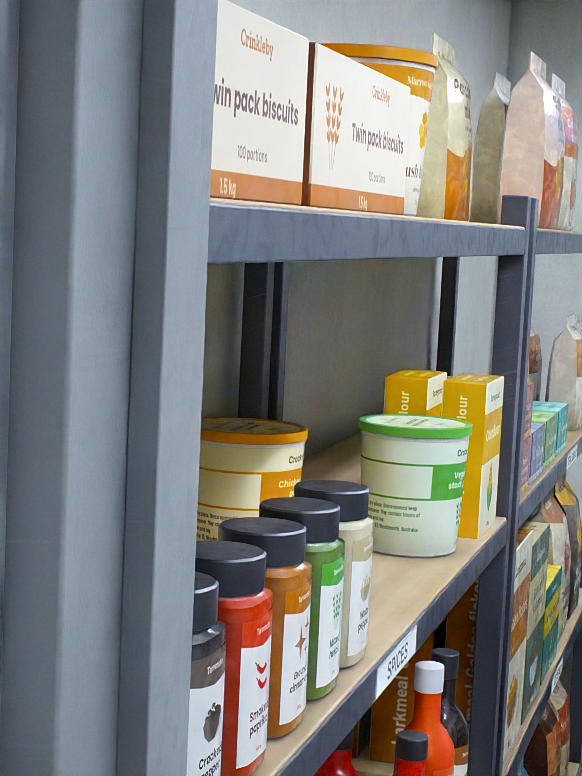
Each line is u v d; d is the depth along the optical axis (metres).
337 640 1.210
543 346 4.249
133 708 0.531
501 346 1.989
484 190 2.492
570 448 2.721
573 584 3.092
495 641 2.027
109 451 0.509
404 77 1.372
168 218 0.512
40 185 0.471
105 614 0.517
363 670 1.280
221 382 2.089
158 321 0.516
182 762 0.603
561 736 3.166
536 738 2.989
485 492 1.876
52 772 0.489
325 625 1.181
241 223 0.872
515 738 2.342
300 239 0.988
